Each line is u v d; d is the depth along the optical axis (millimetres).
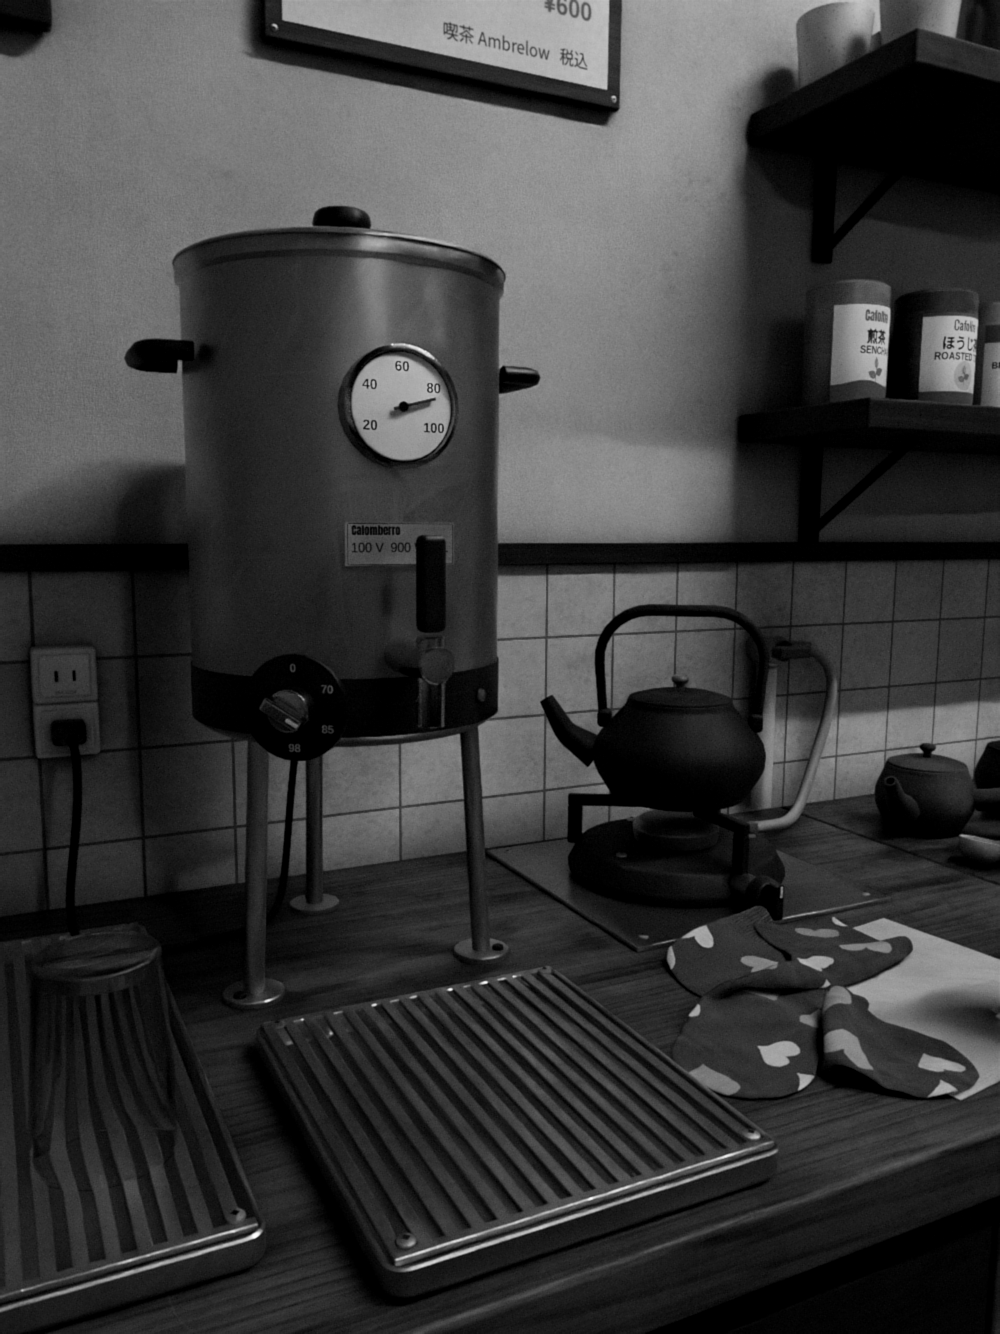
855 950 733
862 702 1198
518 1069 563
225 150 837
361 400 608
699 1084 555
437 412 629
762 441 1070
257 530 631
